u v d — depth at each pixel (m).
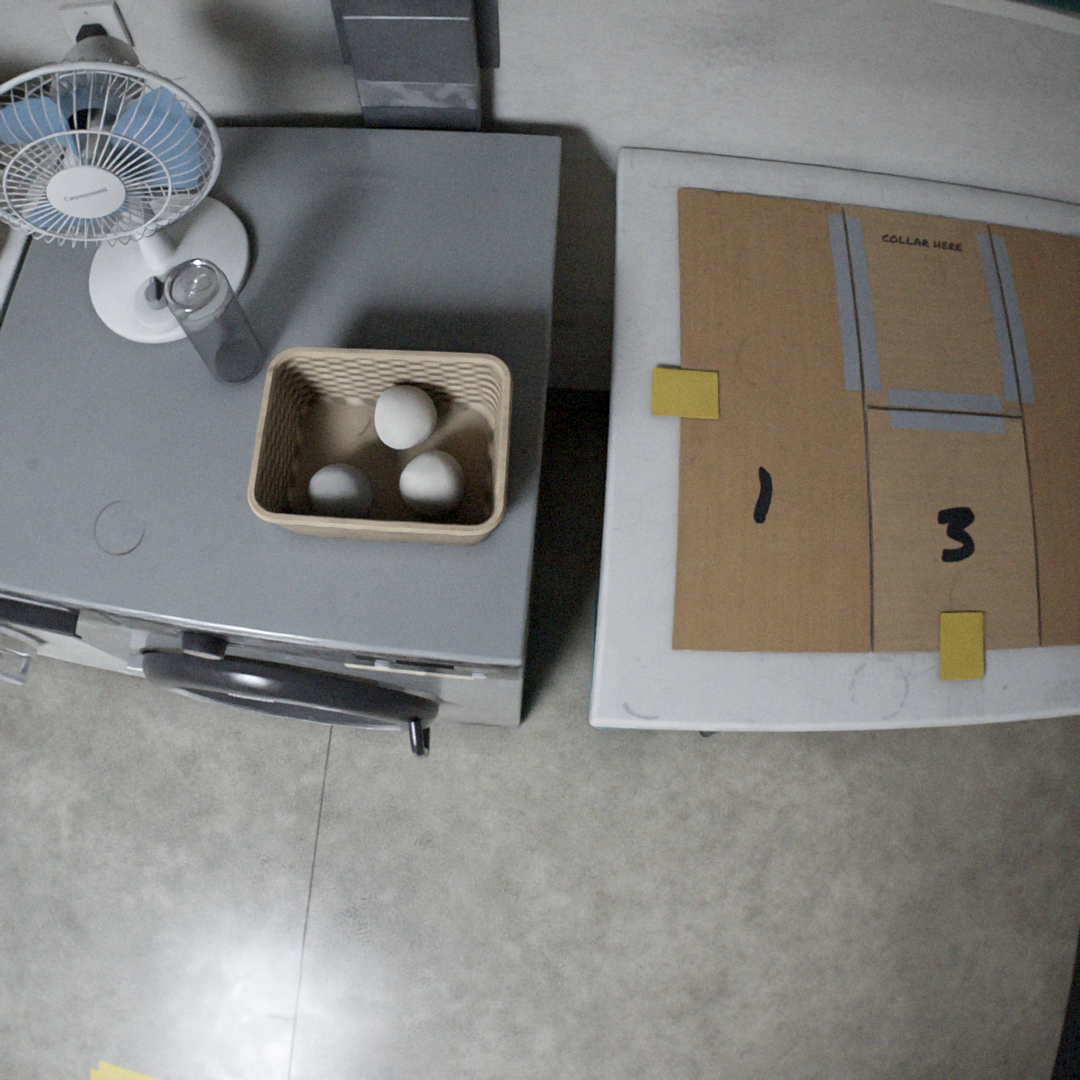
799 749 1.683
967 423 1.026
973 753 1.625
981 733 1.642
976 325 1.085
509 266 1.079
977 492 0.986
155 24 1.120
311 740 1.771
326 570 0.935
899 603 0.939
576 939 1.550
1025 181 1.160
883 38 0.989
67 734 1.790
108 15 1.090
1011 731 1.633
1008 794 1.569
